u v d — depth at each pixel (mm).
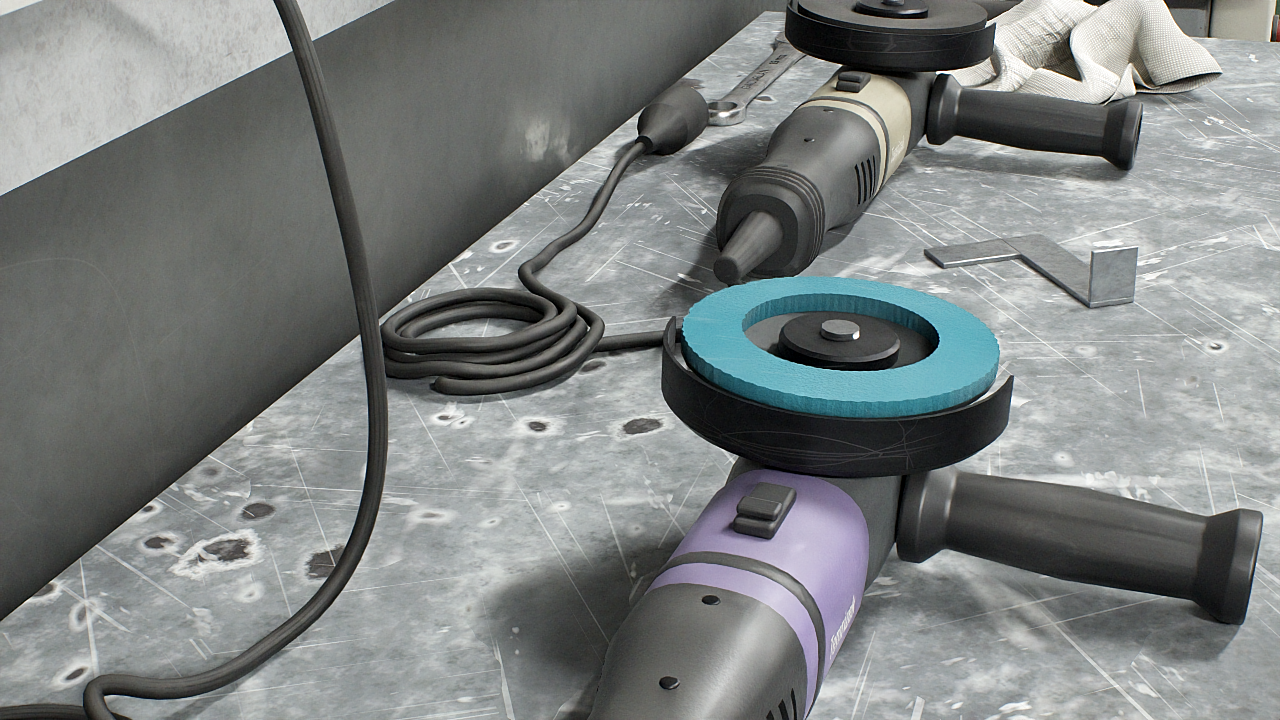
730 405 655
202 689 640
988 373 672
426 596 716
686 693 548
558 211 1113
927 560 731
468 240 1122
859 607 664
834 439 644
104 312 790
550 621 697
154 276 821
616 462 814
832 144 1019
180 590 724
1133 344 915
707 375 671
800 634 590
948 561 730
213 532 766
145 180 806
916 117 1146
